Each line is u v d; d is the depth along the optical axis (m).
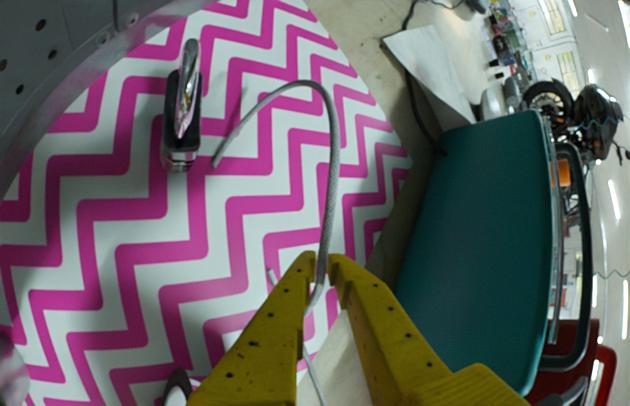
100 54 0.076
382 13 0.281
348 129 0.211
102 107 0.092
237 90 0.149
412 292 0.200
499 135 0.230
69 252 0.074
